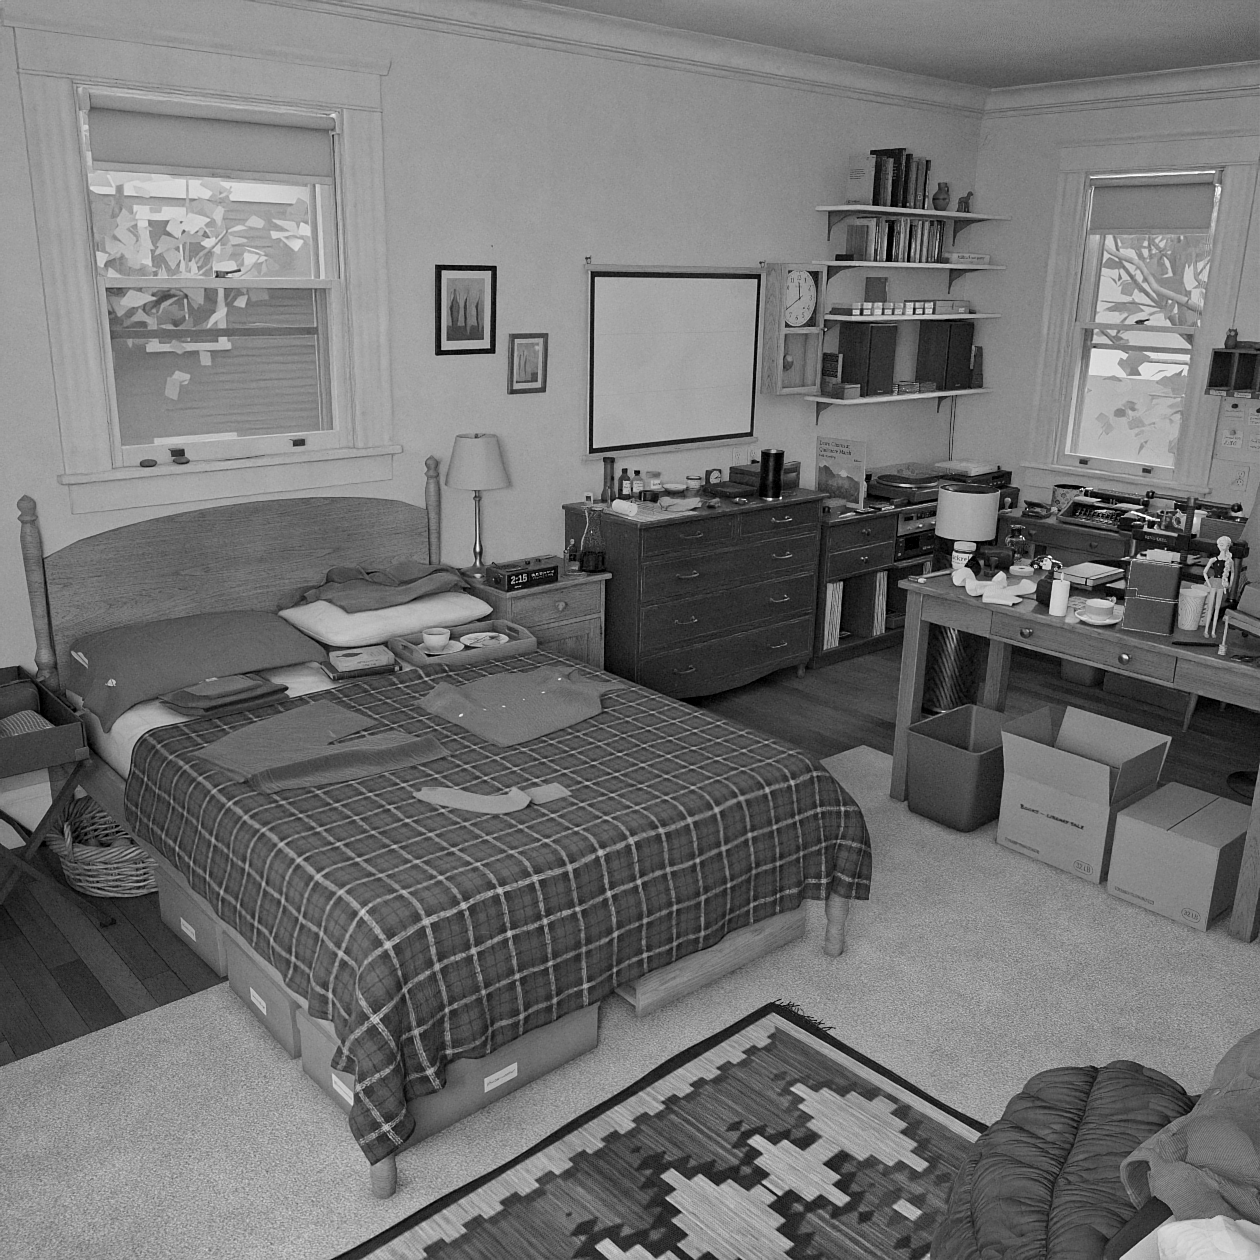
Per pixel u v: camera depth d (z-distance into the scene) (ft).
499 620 13.393
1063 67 17.474
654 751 10.310
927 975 10.492
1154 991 10.323
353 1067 7.565
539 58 14.449
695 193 16.534
